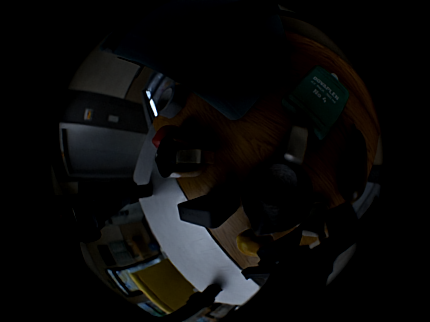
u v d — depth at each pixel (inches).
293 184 5.35
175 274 31.97
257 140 6.79
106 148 43.03
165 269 33.01
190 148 7.22
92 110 20.32
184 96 10.88
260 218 4.57
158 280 22.90
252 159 6.94
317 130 3.79
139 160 19.25
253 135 6.95
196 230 9.88
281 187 5.76
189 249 10.54
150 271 26.68
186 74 2.98
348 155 2.96
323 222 2.87
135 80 28.97
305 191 3.69
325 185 4.08
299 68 4.51
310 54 3.00
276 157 6.09
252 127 6.99
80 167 28.53
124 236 68.54
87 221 2.12
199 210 5.01
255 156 6.84
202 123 9.39
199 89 3.98
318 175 4.45
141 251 69.88
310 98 3.79
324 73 2.59
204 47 2.24
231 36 2.08
